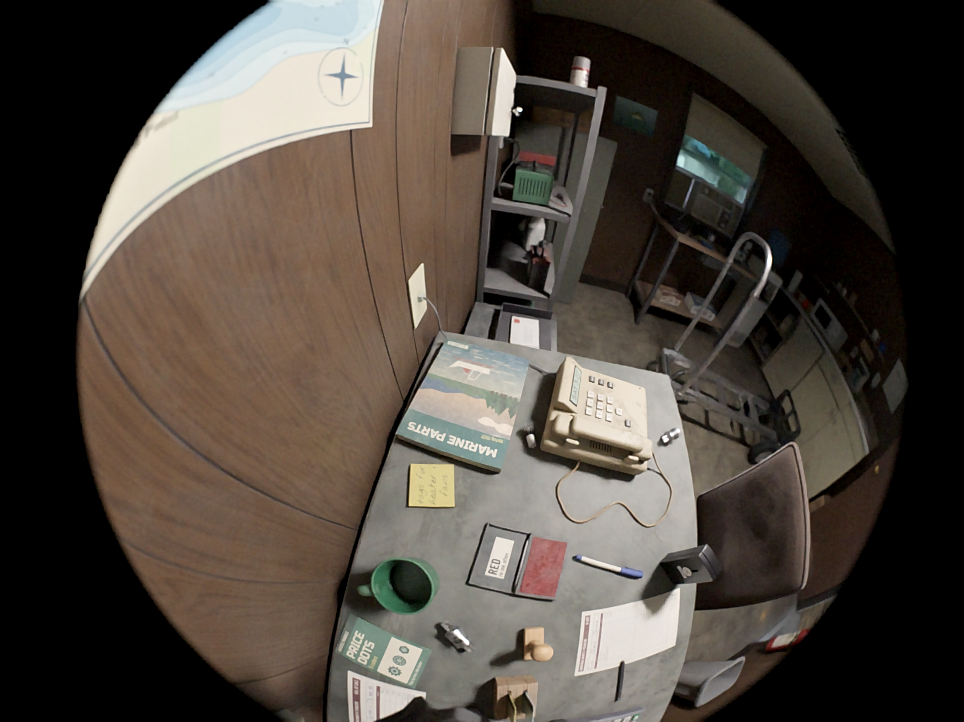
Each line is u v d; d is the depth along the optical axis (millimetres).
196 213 62
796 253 1265
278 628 99
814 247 1055
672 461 462
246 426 141
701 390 1593
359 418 347
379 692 120
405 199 342
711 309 1846
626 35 597
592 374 556
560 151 1243
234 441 126
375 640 202
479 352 594
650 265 2053
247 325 136
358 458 352
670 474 442
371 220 275
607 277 2257
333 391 274
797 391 1233
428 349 652
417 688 147
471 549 343
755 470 429
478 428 469
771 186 997
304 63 64
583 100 615
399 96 208
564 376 514
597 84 1041
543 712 113
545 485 427
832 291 889
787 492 278
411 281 443
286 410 193
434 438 447
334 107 130
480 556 335
